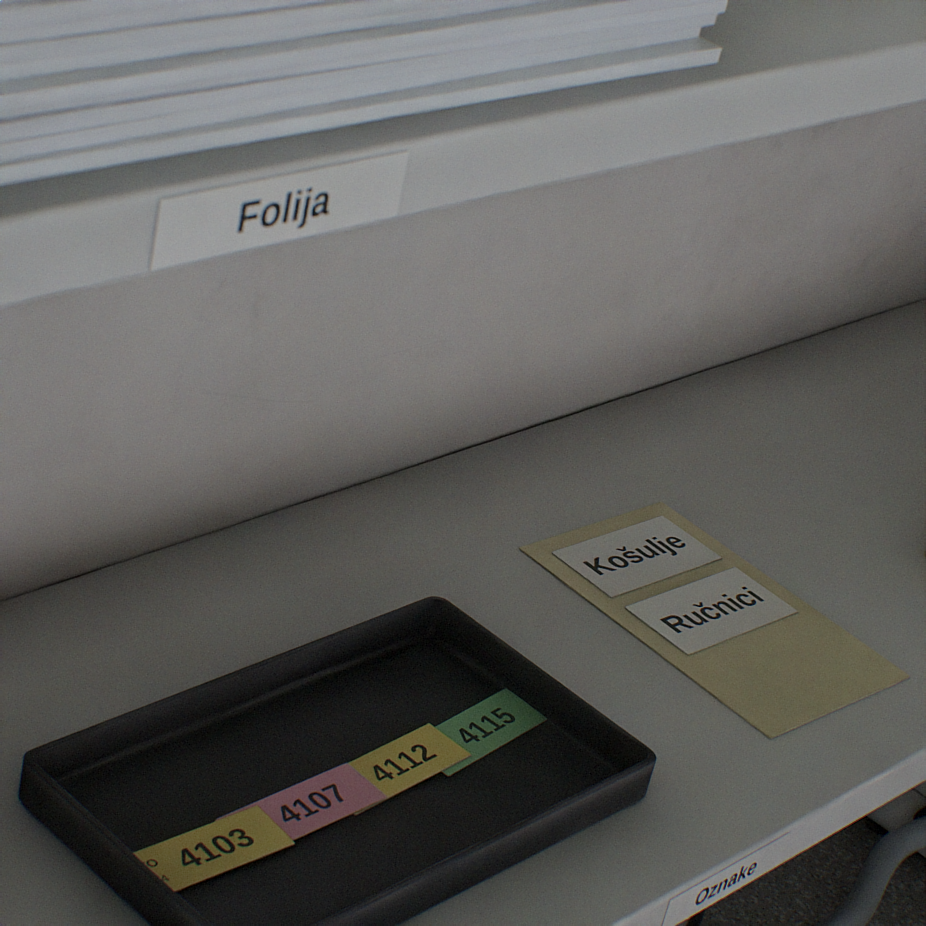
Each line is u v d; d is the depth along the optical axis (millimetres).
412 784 827
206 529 954
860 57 630
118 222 460
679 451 1094
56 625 876
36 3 435
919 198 1252
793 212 1165
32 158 455
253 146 492
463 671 897
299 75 499
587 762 862
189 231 475
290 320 927
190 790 803
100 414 875
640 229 1074
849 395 1182
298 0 486
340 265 933
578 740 870
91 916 743
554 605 957
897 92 652
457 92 532
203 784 807
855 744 912
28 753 776
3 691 835
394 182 514
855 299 1256
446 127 523
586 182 1026
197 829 782
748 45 616
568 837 826
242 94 488
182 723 828
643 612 962
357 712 861
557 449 1072
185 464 924
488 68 544
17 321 821
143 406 890
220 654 881
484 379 1043
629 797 842
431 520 996
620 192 1048
